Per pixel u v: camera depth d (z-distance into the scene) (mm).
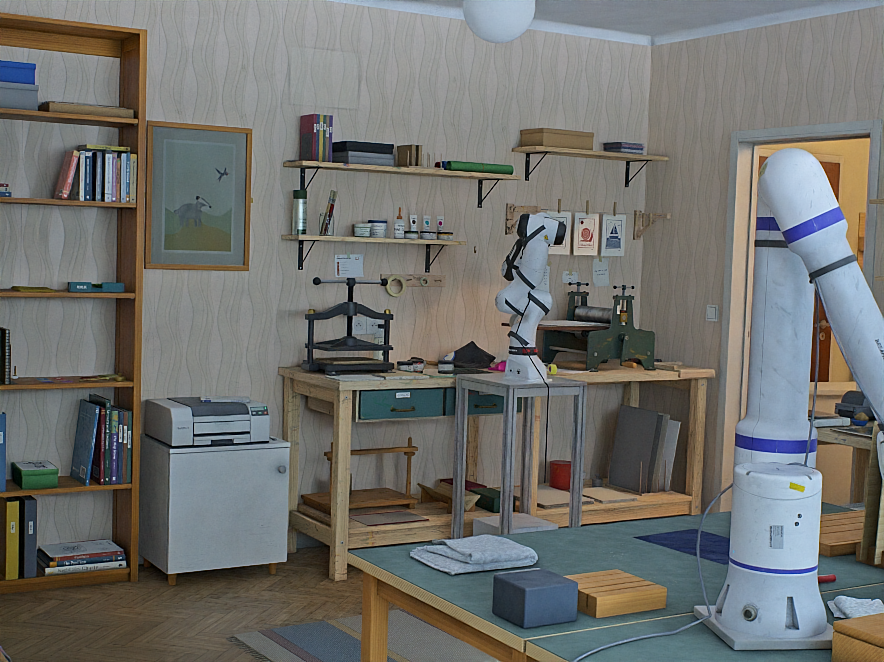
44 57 5305
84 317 5472
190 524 5312
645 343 6395
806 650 2263
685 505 6512
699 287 6616
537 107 6581
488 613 2424
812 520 2293
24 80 5016
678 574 2766
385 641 2862
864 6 5687
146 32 5223
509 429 5330
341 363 5714
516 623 2350
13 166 5275
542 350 6540
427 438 6394
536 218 5436
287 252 5930
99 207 5469
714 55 6510
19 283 5323
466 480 6355
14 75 4996
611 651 2220
